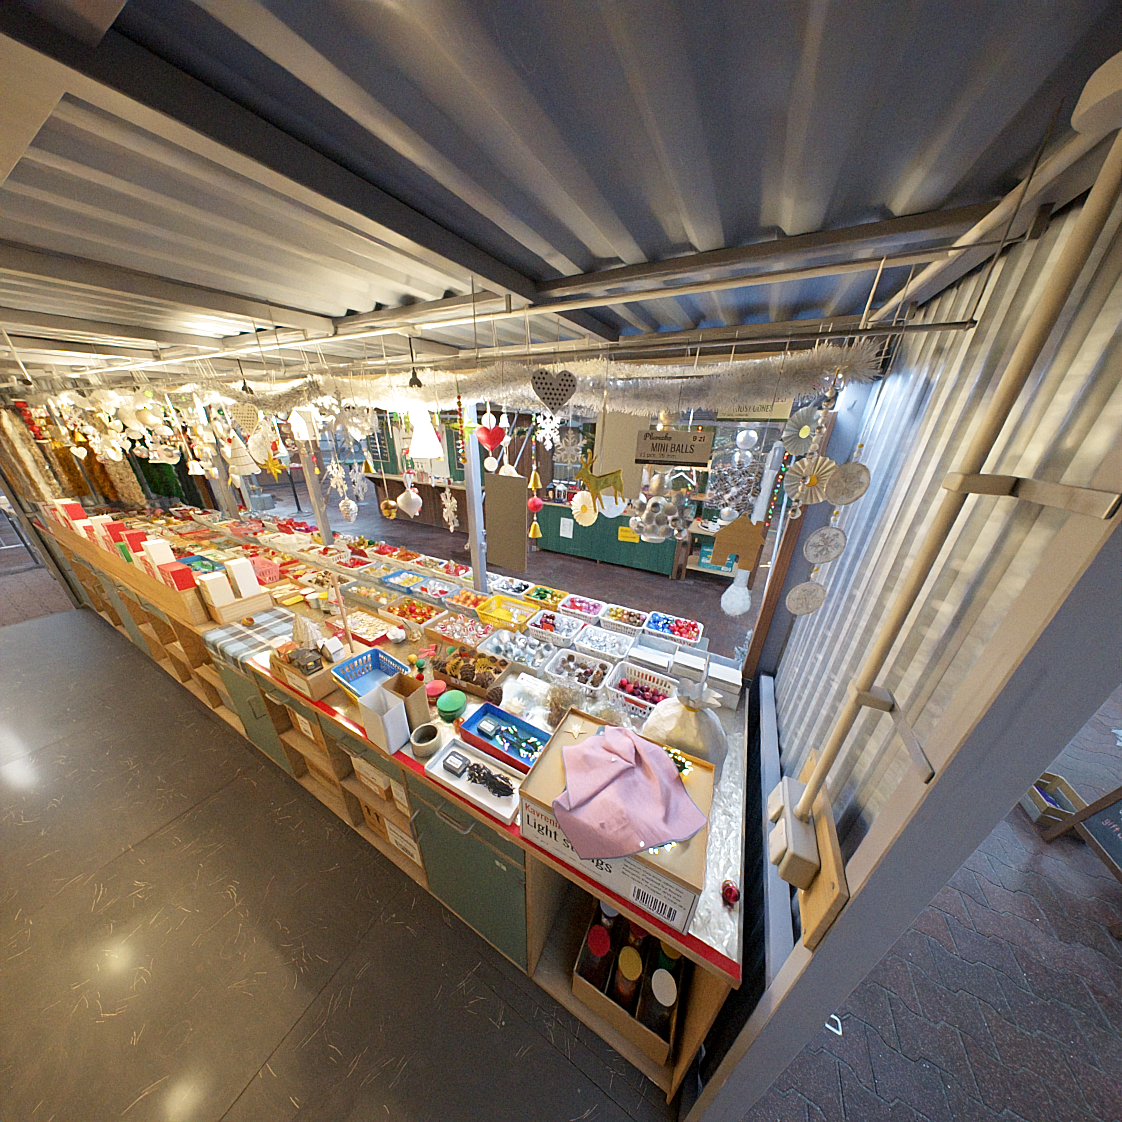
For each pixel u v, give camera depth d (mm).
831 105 324
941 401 608
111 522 1942
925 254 452
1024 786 306
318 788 1825
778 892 722
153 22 278
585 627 1705
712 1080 795
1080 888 1598
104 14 236
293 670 1278
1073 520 261
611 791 781
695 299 920
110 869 1549
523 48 286
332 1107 1029
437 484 6014
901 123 365
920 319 783
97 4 230
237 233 610
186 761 2044
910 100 339
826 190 445
